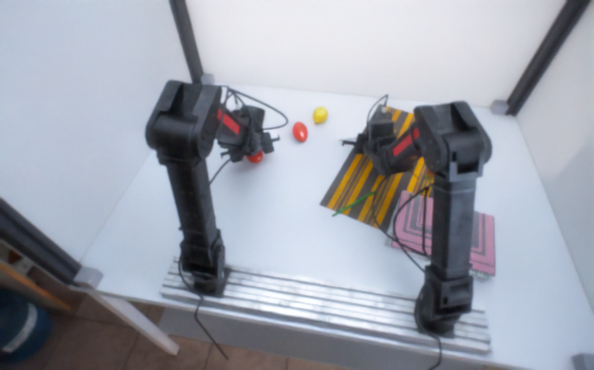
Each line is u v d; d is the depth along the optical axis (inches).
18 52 23.14
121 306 36.25
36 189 25.94
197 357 53.37
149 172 38.79
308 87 48.60
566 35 35.94
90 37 29.33
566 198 33.08
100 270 30.94
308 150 40.90
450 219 20.94
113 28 31.99
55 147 27.18
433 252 23.18
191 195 21.14
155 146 19.09
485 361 25.94
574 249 31.14
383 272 30.57
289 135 42.69
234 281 28.89
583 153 31.58
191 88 20.30
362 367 44.26
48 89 25.85
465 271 22.39
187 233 23.69
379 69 44.46
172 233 33.45
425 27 39.30
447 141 19.46
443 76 43.65
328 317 26.87
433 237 22.88
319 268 30.88
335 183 37.29
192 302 28.94
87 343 54.86
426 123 20.47
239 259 31.54
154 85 40.06
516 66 40.99
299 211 35.04
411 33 40.11
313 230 33.53
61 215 28.69
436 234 22.42
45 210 27.01
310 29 41.88
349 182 37.36
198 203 21.55
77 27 27.81
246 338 46.71
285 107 46.43
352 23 40.41
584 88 32.57
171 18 41.87
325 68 45.73
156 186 37.41
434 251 23.02
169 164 19.66
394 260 31.34
